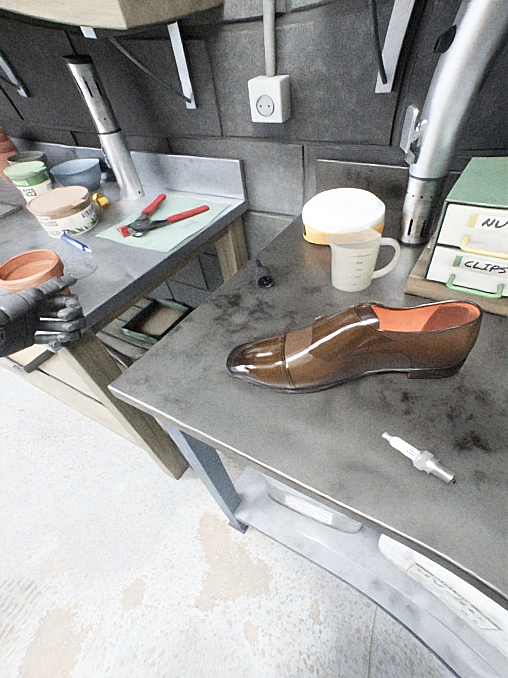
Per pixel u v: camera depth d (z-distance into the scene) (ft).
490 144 2.057
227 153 2.976
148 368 1.698
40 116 3.822
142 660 3.144
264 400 1.494
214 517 3.827
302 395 1.492
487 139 2.049
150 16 1.927
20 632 3.414
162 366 1.697
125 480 4.234
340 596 3.222
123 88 3.032
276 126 2.597
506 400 1.372
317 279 2.056
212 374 1.627
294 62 2.252
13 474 4.442
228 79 2.525
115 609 3.361
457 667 2.472
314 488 1.217
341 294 1.936
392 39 1.951
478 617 2.330
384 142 2.312
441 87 1.586
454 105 1.603
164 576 3.476
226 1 2.269
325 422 1.391
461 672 2.464
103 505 4.044
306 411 1.435
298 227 2.510
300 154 2.662
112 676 3.137
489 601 2.155
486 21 1.463
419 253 2.129
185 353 1.743
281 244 2.374
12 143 4.022
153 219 3.061
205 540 3.670
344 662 2.996
